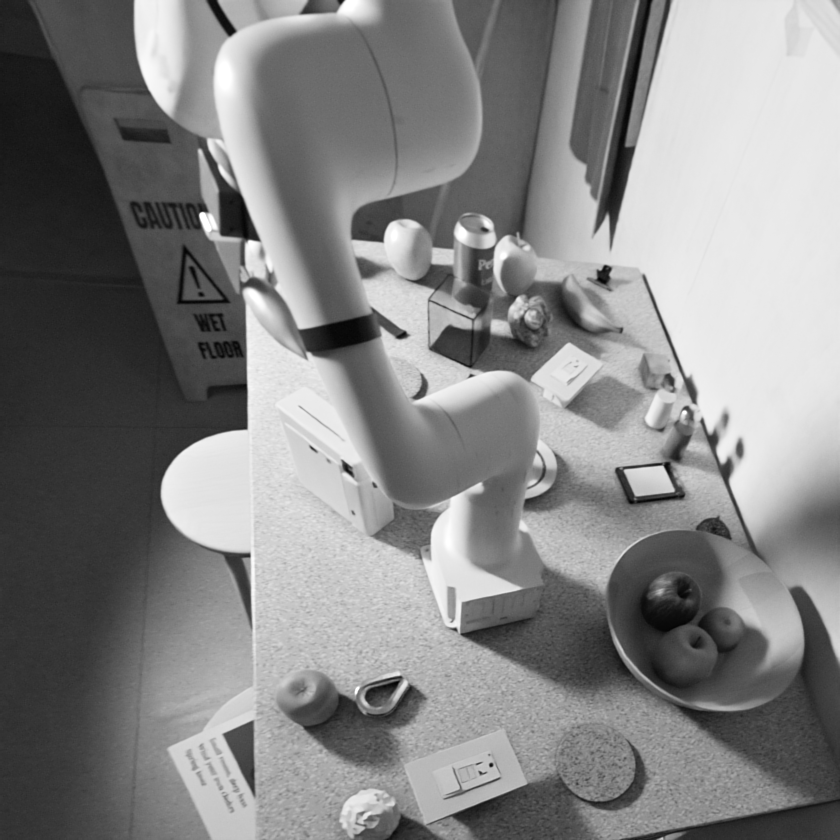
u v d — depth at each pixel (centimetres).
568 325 95.4
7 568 134.1
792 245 70.3
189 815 121.1
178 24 36.3
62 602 133.6
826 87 62.6
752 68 73.2
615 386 91.7
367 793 55.4
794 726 72.6
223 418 163.7
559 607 72.6
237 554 98.5
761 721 71.9
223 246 57.9
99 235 182.2
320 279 33.9
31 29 205.1
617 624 70.0
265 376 77.8
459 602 62.1
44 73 208.6
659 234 100.6
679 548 73.7
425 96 33.0
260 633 63.2
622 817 63.2
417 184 36.9
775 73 69.6
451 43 33.1
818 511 71.5
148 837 118.0
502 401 45.5
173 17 36.2
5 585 132.5
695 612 68.6
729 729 70.5
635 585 73.2
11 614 130.1
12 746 119.5
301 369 79.7
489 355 88.6
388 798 55.3
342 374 37.8
